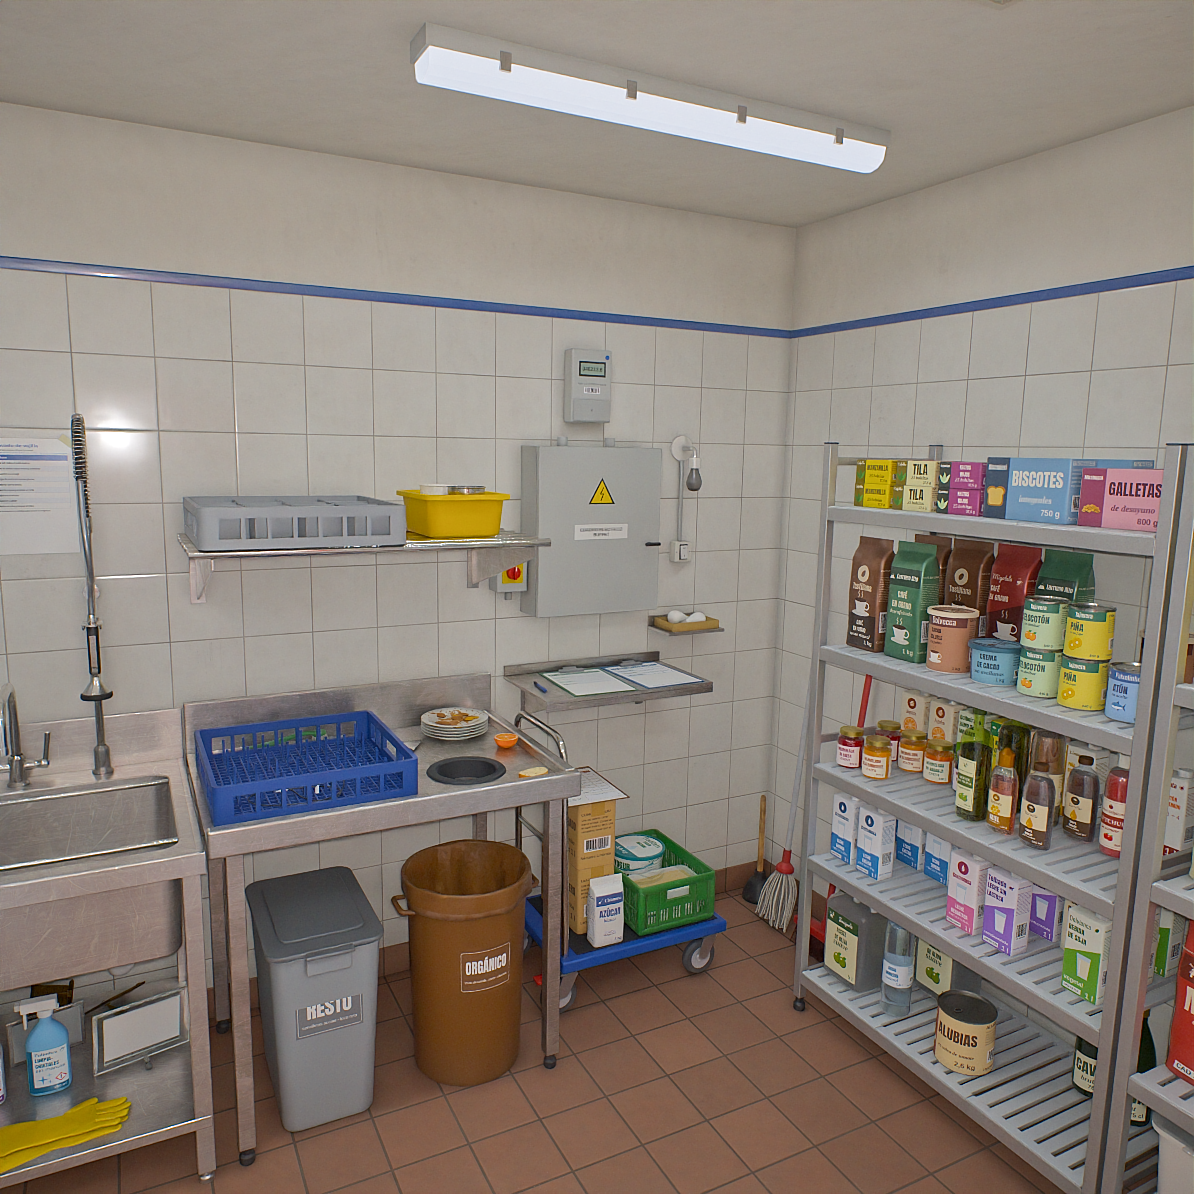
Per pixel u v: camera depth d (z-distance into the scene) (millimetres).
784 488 3574
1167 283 2246
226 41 1922
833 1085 2609
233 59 2012
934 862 2716
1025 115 2257
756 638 3630
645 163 2689
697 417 3355
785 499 3572
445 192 2824
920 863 2782
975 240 2735
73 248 2405
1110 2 1690
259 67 2052
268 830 2141
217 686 2727
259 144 2570
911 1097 2566
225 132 2487
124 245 2457
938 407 2888
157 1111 2210
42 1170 2045
